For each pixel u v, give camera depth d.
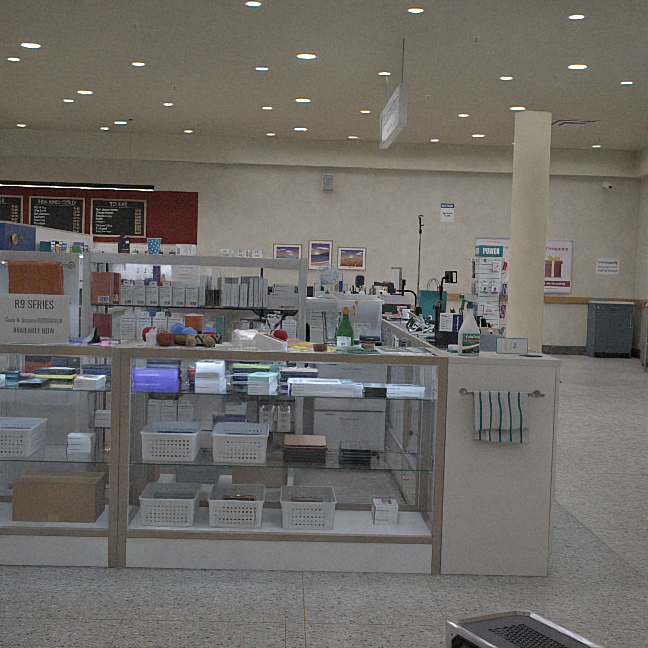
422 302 7.192
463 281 16.990
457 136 15.690
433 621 3.845
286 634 3.661
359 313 7.334
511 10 8.099
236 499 4.741
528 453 4.438
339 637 3.647
